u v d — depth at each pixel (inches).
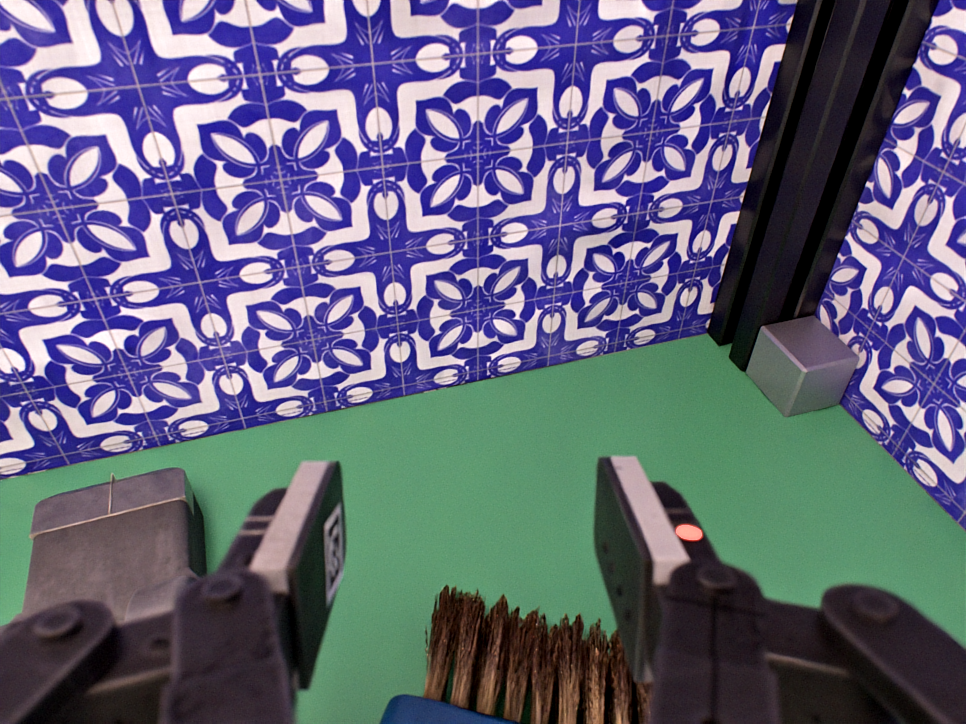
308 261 12.82
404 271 13.58
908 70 12.22
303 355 14.13
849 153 13.20
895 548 12.71
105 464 14.10
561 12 11.34
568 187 13.50
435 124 11.90
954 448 12.91
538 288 14.87
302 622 4.08
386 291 13.75
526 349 15.90
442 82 11.48
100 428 13.77
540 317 15.41
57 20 9.40
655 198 14.29
